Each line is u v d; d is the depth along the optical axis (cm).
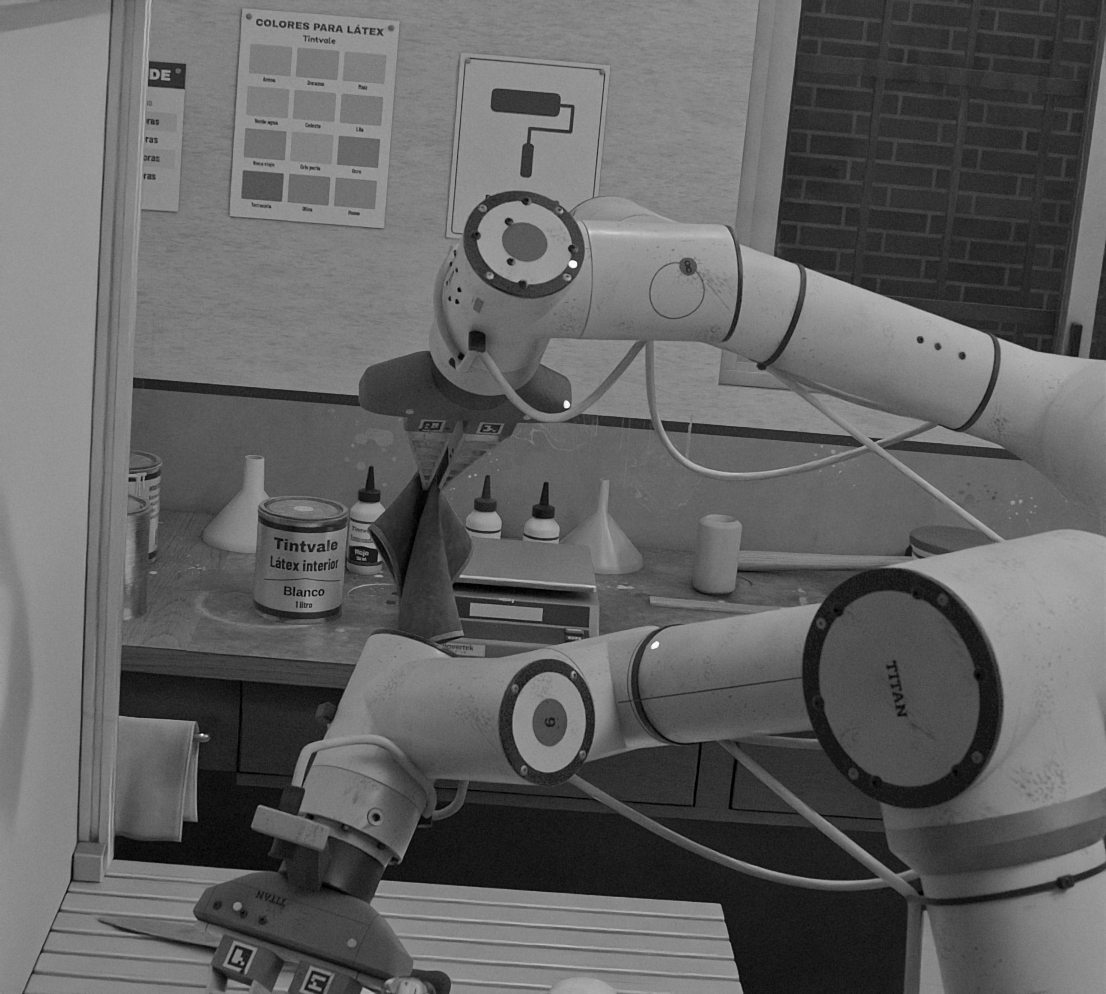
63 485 177.3
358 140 293.2
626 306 141.8
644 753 255.2
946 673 100.8
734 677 132.3
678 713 136.5
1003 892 102.0
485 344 143.5
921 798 102.6
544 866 319.5
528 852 318.9
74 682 190.7
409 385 153.9
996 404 160.7
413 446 162.6
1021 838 100.9
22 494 159.9
